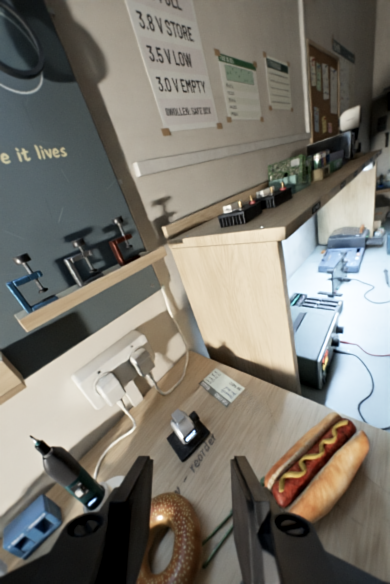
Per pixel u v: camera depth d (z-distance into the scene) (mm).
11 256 299
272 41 753
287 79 856
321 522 251
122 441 414
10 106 284
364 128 2039
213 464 336
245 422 378
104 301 399
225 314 481
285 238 304
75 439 403
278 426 356
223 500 294
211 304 496
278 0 755
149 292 468
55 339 348
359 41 1597
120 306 423
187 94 510
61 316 351
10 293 302
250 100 692
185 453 355
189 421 359
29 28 269
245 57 654
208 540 265
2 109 279
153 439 400
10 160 289
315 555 52
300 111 975
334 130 1343
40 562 56
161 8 441
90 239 371
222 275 425
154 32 435
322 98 1137
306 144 1063
